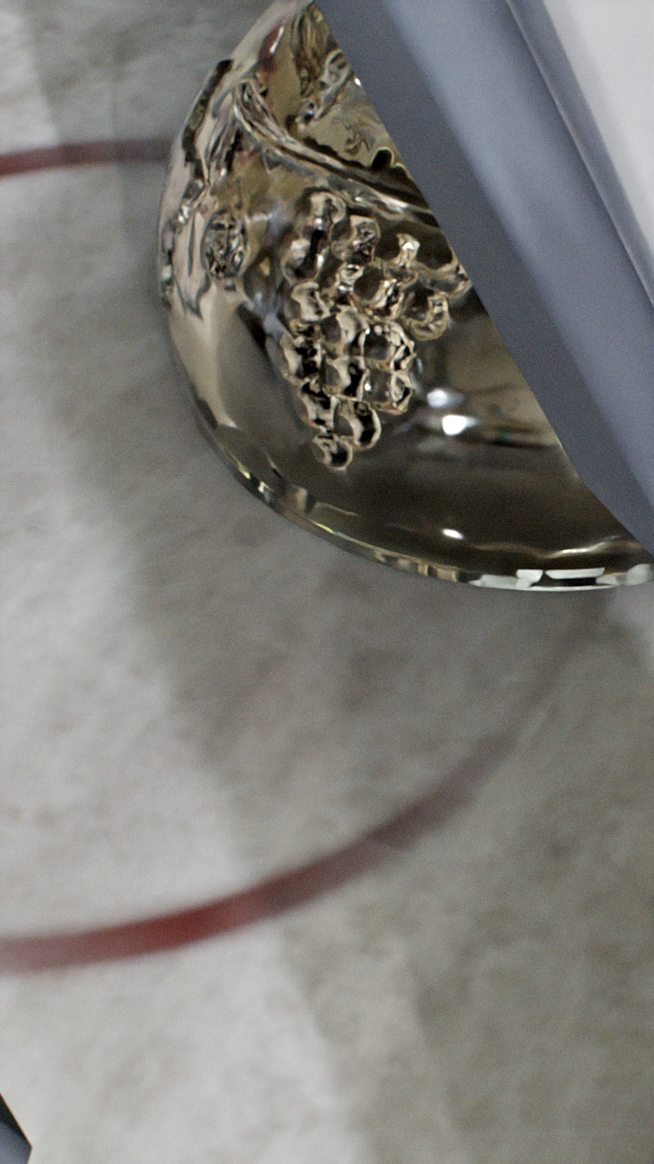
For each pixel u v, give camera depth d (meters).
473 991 0.232
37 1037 0.231
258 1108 0.225
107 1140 0.224
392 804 0.245
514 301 0.060
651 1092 0.225
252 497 0.270
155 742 0.251
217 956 0.235
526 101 0.053
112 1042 0.230
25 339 0.287
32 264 0.294
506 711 0.251
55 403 0.280
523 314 0.061
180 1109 0.226
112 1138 0.224
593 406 0.061
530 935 0.235
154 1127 0.225
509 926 0.236
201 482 0.272
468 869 0.240
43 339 0.287
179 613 0.261
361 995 0.232
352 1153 0.222
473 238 0.059
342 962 0.234
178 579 0.264
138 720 0.253
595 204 0.056
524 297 0.059
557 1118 0.223
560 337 0.058
